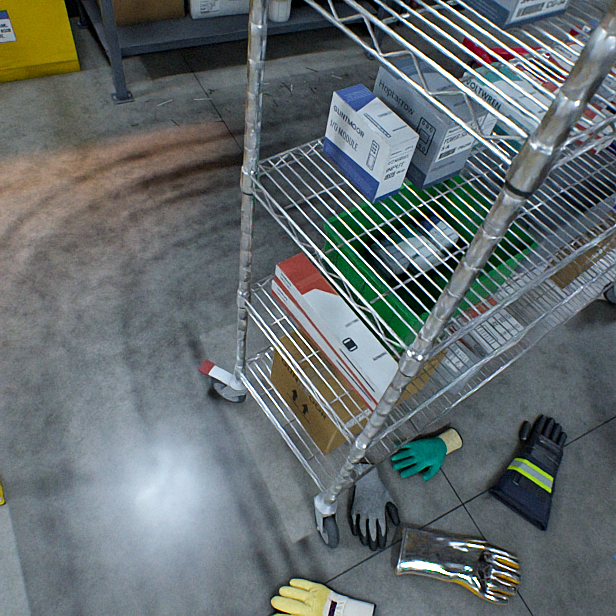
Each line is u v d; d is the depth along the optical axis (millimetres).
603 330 2068
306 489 1570
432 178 916
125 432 1593
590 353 1996
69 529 1426
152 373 1713
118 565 1394
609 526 1631
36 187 2092
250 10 678
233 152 2362
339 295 1214
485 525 1582
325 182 2332
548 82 1083
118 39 2389
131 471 1532
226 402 1691
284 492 1557
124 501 1484
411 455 1652
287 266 1126
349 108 839
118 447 1566
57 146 2236
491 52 516
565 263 906
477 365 1172
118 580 1375
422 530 1549
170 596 1370
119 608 1341
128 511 1471
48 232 1976
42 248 1931
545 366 1935
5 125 2266
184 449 1589
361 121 827
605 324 2087
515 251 1224
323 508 1392
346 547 1495
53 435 1560
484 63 503
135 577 1384
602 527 1626
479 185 1302
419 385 1460
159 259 1974
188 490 1524
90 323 1785
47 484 1482
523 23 551
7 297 1798
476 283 1077
